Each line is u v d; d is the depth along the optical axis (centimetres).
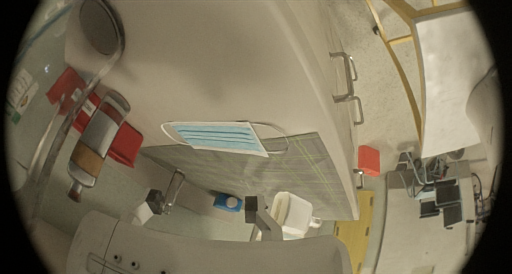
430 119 23.4
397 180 177.4
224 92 15.6
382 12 61.8
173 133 26.7
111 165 41.7
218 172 36.8
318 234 196.4
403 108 108.3
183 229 61.5
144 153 47.1
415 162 150.2
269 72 12.5
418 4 44.8
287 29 9.4
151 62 14.2
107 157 40.9
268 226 11.2
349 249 168.4
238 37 10.6
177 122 23.0
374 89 107.4
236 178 36.8
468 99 14.3
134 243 8.1
